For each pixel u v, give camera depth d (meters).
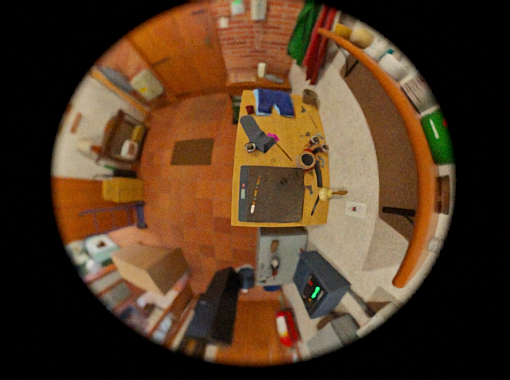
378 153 0.227
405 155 0.121
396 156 0.154
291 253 0.689
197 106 1.486
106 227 0.666
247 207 0.506
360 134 0.302
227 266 1.251
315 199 0.543
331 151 0.533
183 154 1.400
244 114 0.593
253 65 0.914
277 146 0.571
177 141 1.419
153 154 1.422
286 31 0.349
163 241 1.286
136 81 0.560
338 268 0.316
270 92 0.580
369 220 0.250
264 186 0.513
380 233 0.185
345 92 0.307
